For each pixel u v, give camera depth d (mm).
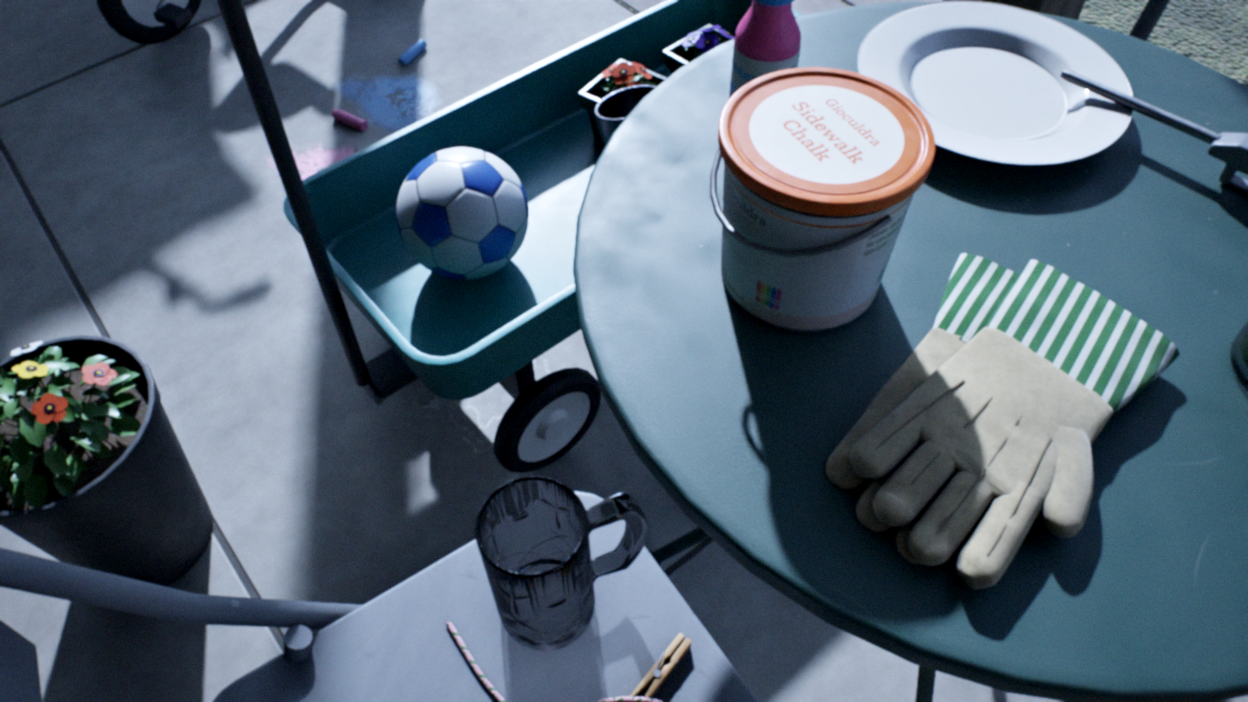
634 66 1353
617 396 559
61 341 1141
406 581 770
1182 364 566
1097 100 705
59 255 1660
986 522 481
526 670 722
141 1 1962
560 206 1357
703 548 1281
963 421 517
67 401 1008
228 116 1897
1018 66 752
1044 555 489
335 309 1143
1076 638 460
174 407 1440
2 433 1079
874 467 500
